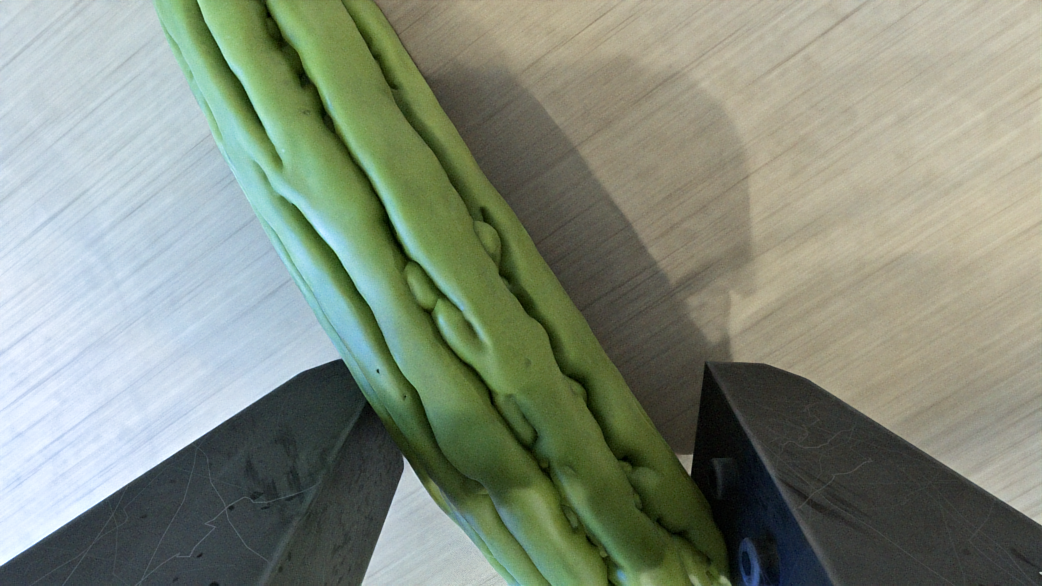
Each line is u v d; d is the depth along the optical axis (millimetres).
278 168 73
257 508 64
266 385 115
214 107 77
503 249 77
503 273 77
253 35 74
